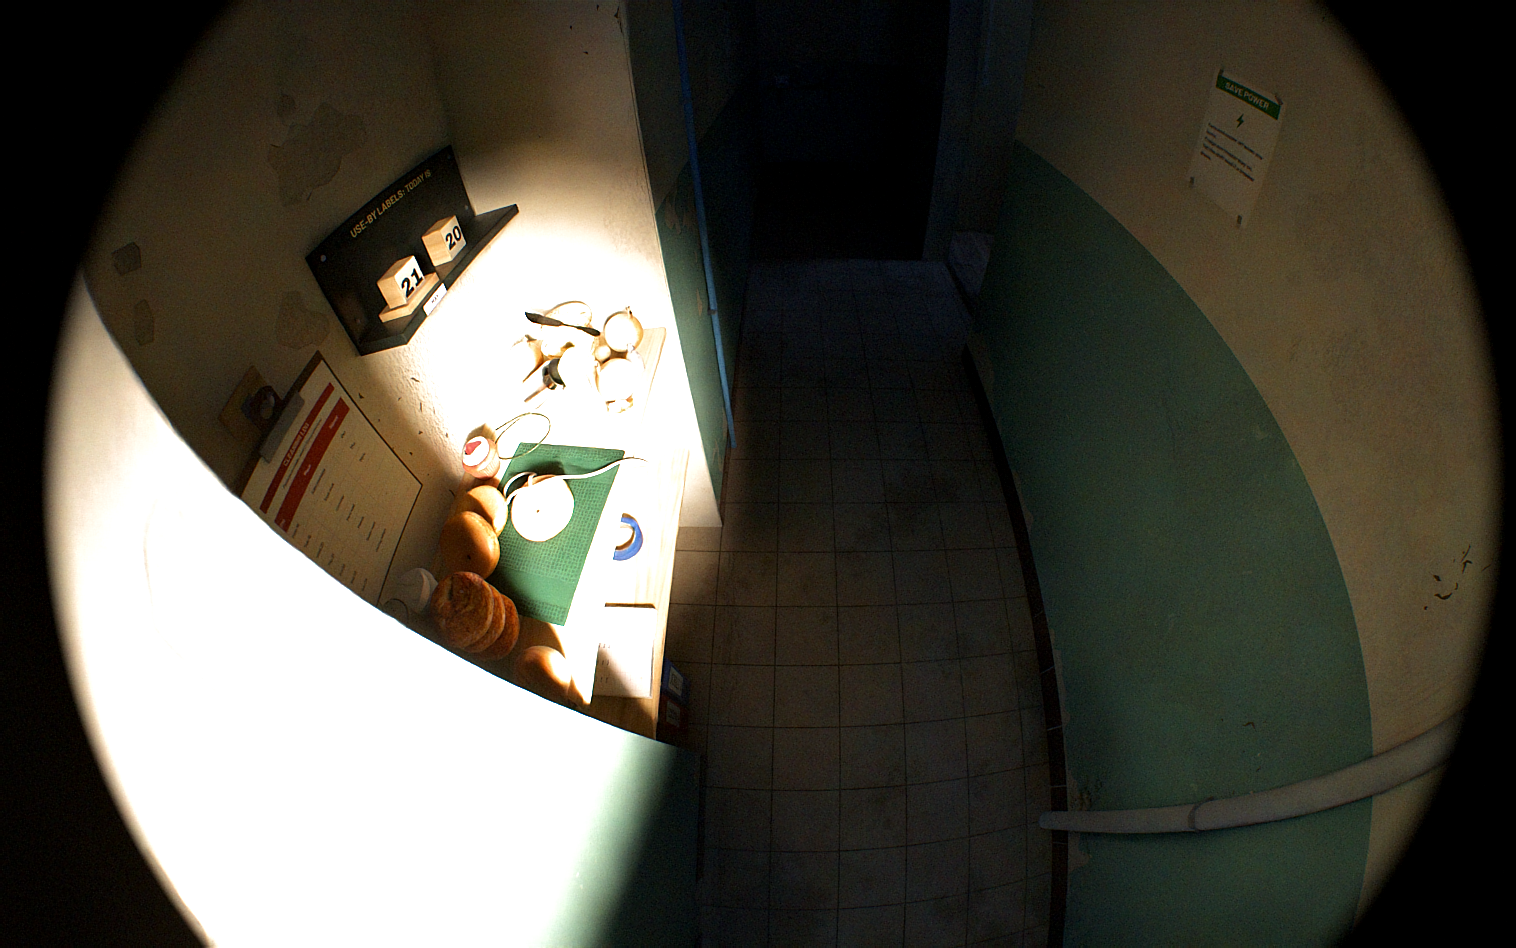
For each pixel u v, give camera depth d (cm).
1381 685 15.9
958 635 145.5
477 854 24.5
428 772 22.5
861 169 379.8
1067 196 105.5
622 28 46.9
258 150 18.2
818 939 90.9
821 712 134.1
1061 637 124.6
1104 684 97.4
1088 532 114.5
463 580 53.4
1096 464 110.7
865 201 336.4
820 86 302.8
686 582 160.4
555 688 51.7
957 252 287.0
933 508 173.7
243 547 11.3
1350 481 29.1
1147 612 84.4
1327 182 19.9
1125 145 71.6
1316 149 18.8
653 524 121.6
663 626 106.0
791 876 104.2
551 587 65.6
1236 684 50.8
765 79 307.2
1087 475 115.6
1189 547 71.6
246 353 27.3
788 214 320.5
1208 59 31.8
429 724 24.1
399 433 60.1
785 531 170.6
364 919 10.4
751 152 261.3
